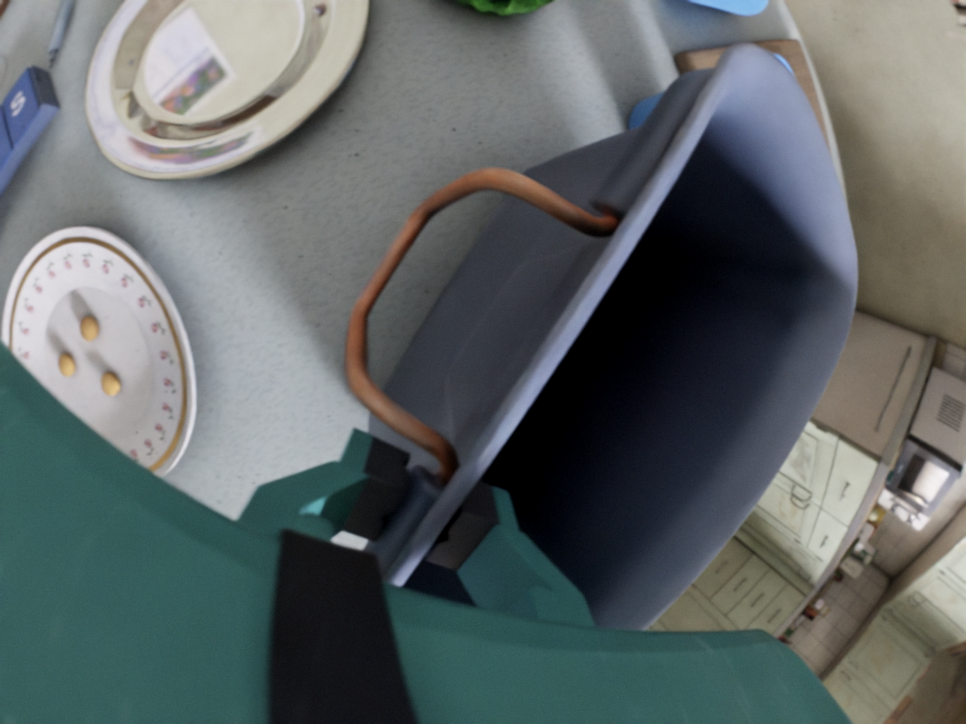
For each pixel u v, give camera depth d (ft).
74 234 0.304
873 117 1.631
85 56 0.200
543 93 0.552
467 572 0.260
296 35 0.374
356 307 0.287
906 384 2.349
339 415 0.635
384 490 0.234
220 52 0.336
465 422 0.301
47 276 0.304
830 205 0.273
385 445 0.269
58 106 0.215
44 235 0.297
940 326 2.083
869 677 2.865
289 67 0.392
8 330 0.269
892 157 1.715
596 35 0.530
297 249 0.515
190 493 0.566
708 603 6.139
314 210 0.503
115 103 0.268
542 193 0.202
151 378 0.463
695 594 6.467
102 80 0.232
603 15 0.514
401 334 0.626
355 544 0.746
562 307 0.269
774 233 0.362
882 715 1.904
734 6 0.490
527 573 0.225
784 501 4.468
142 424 0.470
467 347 0.400
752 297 0.467
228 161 0.390
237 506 0.614
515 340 0.301
